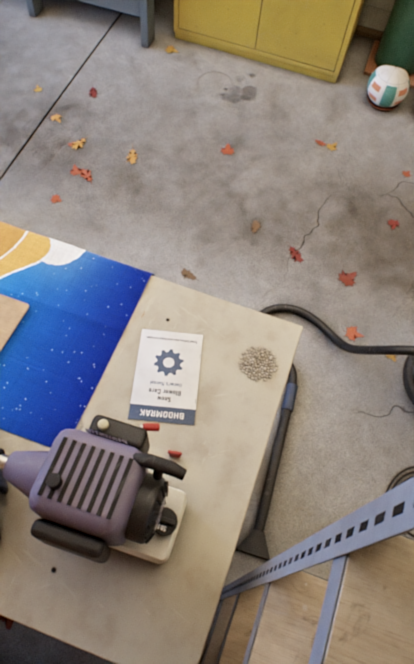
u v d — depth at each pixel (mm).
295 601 835
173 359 1207
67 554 1016
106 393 1164
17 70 2682
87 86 2657
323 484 1842
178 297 1284
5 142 2459
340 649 446
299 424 1933
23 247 1315
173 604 988
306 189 2438
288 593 839
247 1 2559
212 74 2748
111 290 1280
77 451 868
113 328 1230
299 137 2582
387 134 2625
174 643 960
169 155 2484
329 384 2011
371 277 2239
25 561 1007
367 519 444
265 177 2457
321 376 2023
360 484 1849
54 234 2247
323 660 445
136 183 2396
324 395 1989
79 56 2754
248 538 1722
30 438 1109
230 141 2546
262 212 2364
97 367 1188
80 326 1231
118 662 942
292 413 1950
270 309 2108
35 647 1577
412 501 359
